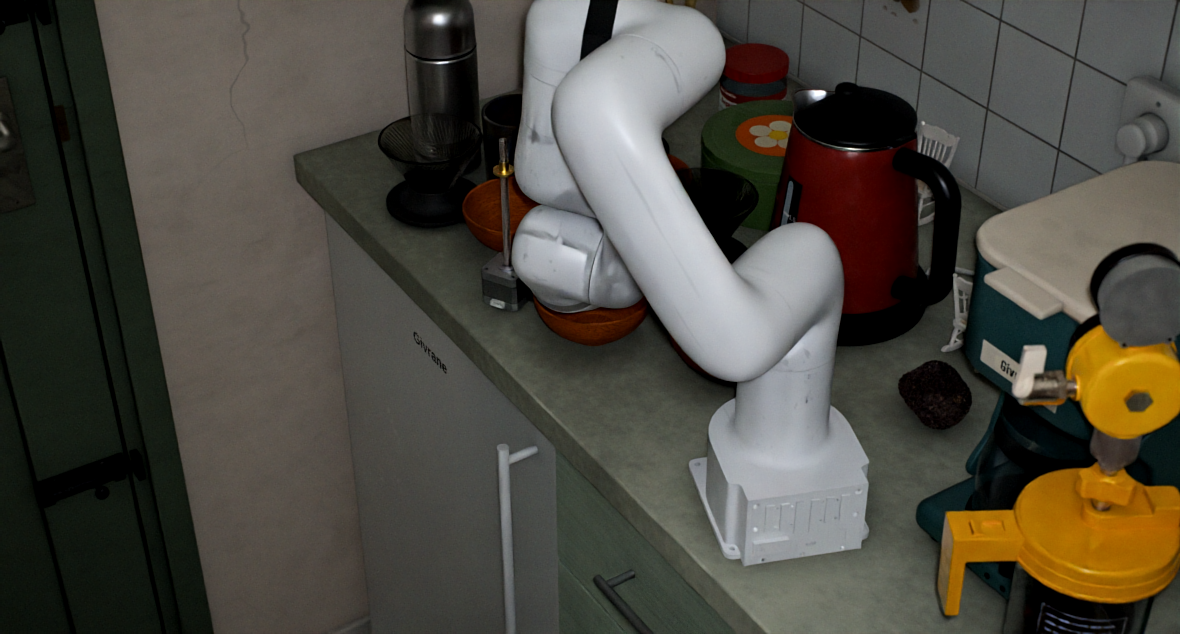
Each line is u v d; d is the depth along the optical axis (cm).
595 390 164.1
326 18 197.2
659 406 162.0
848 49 205.2
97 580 221.2
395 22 202.5
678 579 151.3
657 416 160.8
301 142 203.9
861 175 161.1
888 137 160.2
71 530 214.9
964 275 179.9
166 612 230.0
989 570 139.3
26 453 206.8
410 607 227.6
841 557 144.9
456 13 186.0
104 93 185.5
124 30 184.4
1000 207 190.4
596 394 163.6
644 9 131.3
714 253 124.9
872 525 148.2
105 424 209.5
